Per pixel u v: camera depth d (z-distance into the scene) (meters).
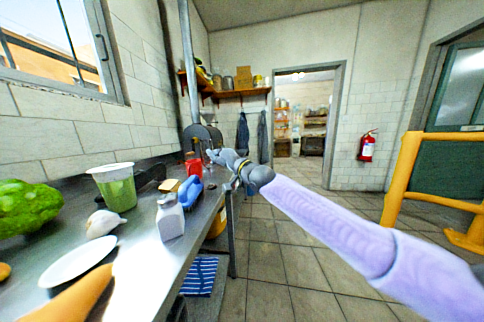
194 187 0.401
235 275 0.798
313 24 1.515
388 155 1.706
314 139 4.699
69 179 0.425
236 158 0.326
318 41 1.545
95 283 0.146
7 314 0.143
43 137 0.381
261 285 0.766
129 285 0.166
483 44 1.222
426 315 0.103
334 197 1.733
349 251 0.137
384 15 1.394
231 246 0.746
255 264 0.890
